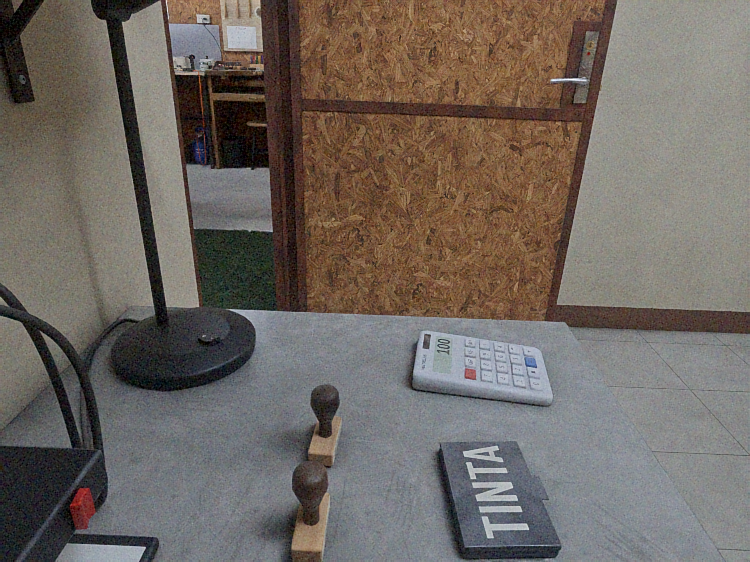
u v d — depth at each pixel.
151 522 0.374
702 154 1.905
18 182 0.472
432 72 1.720
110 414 0.483
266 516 0.382
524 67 1.687
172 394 0.514
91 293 0.599
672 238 2.044
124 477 0.413
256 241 3.115
